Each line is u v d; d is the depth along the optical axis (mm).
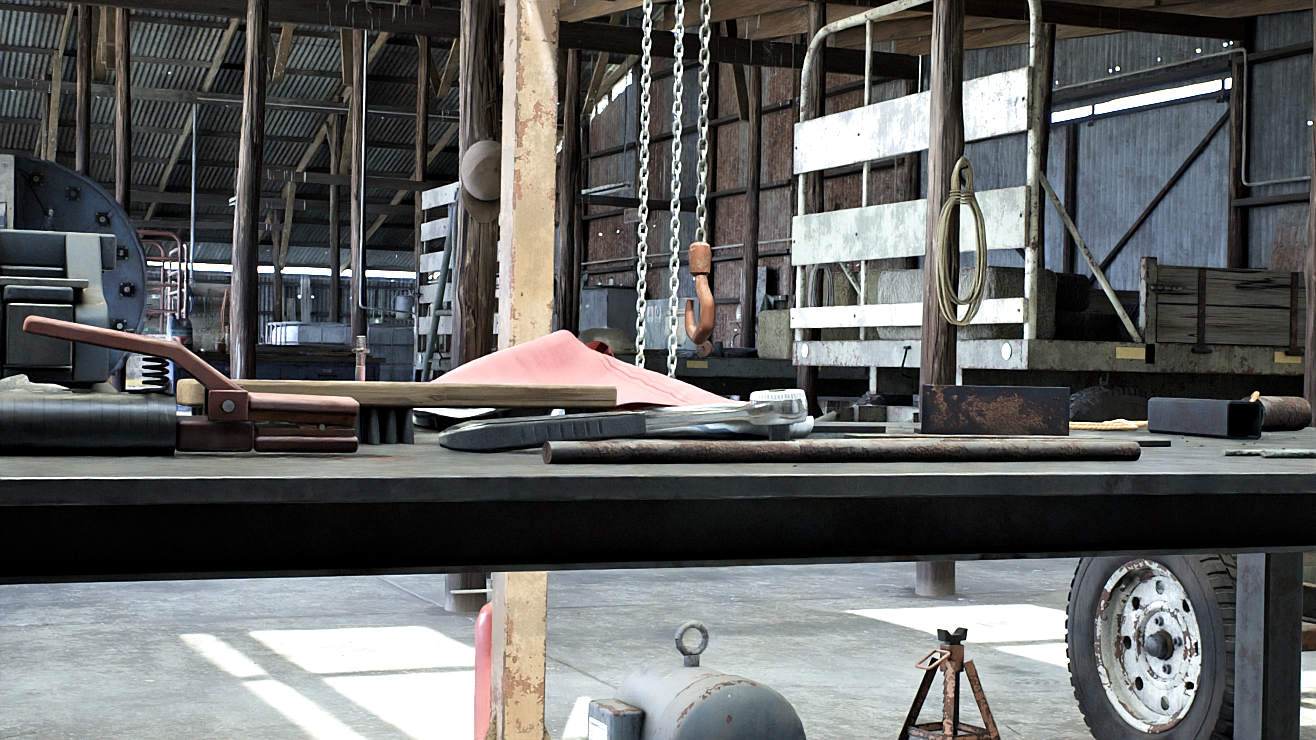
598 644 5683
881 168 18415
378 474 848
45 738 4130
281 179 20086
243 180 10699
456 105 25741
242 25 22589
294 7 15355
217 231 30325
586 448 969
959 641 4129
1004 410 1509
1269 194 13359
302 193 28813
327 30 22992
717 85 22218
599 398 1232
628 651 5557
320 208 28497
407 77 24633
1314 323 7776
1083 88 15439
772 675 5180
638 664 5321
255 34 10693
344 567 907
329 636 5729
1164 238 14611
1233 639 3650
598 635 5871
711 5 15698
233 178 27921
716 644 5734
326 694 4742
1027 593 7228
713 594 6986
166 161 26843
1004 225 8397
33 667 5054
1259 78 13472
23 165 12171
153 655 5297
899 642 5858
